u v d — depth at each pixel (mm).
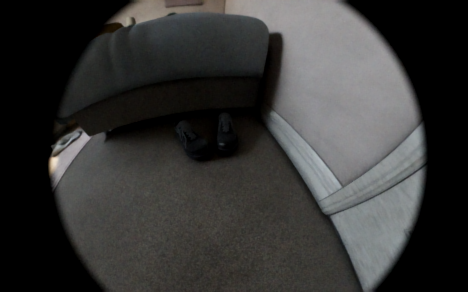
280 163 466
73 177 257
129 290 108
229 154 478
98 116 358
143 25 175
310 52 246
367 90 139
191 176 386
